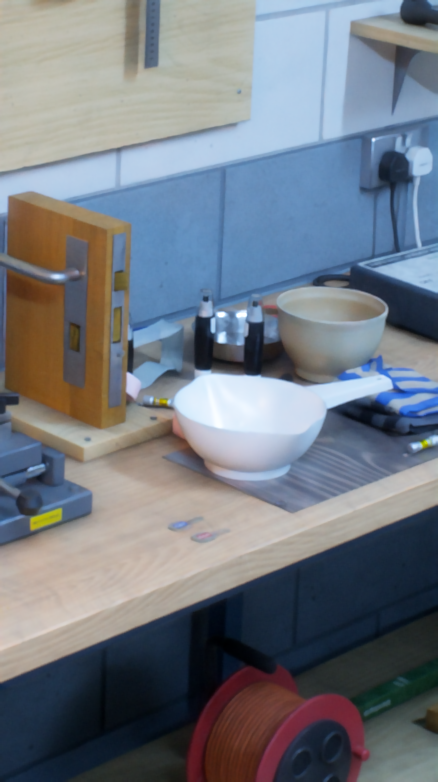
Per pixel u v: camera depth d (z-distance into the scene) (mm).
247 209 3695
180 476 3024
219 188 3636
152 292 3583
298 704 3390
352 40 3781
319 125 3777
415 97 3932
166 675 3820
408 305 3590
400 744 3778
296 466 3067
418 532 4231
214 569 2775
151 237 3553
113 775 3652
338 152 3822
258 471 3006
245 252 3715
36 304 3159
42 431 3106
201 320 3329
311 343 3322
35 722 3622
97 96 3366
